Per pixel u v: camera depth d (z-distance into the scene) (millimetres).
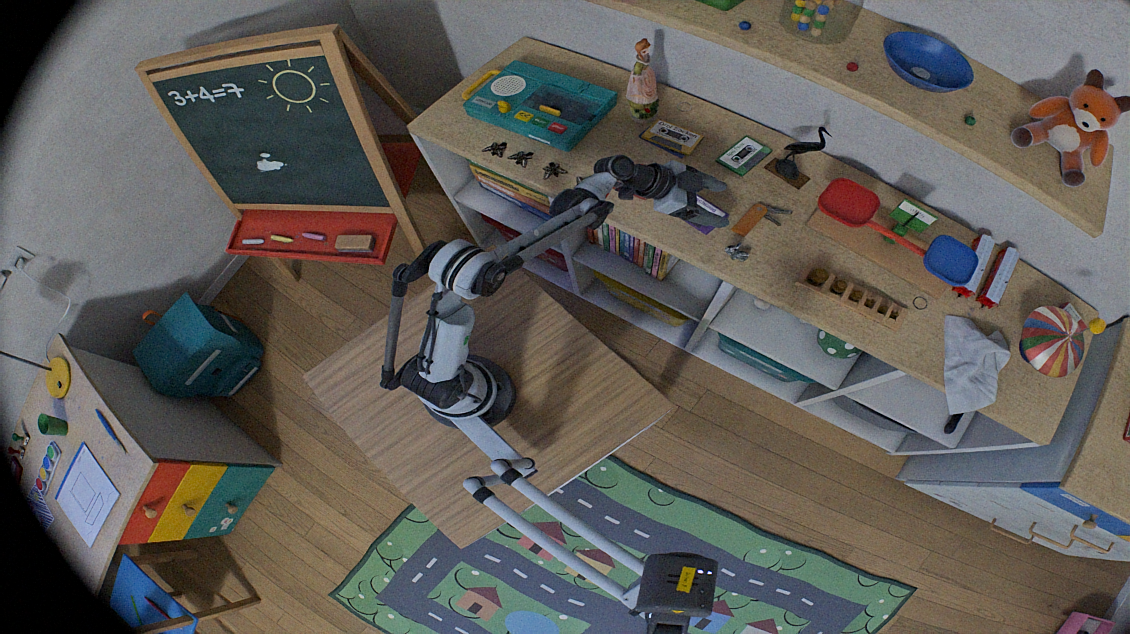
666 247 1052
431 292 1091
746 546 1551
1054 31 559
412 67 1739
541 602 1470
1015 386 955
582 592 1488
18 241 863
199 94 981
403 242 1912
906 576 1498
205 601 1352
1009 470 1067
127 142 1095
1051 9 528
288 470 1597
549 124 1088
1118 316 995
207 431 1389
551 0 1094
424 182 2003
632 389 1029
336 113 1071
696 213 953
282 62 920
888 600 1460
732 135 1147
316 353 1755
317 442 1641
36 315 1020
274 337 1771
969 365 949
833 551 1544
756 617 1455
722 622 1448
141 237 1342
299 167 1246
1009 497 1089
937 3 648
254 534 1495
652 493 1613
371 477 1608
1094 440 849
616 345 1792
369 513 1562
